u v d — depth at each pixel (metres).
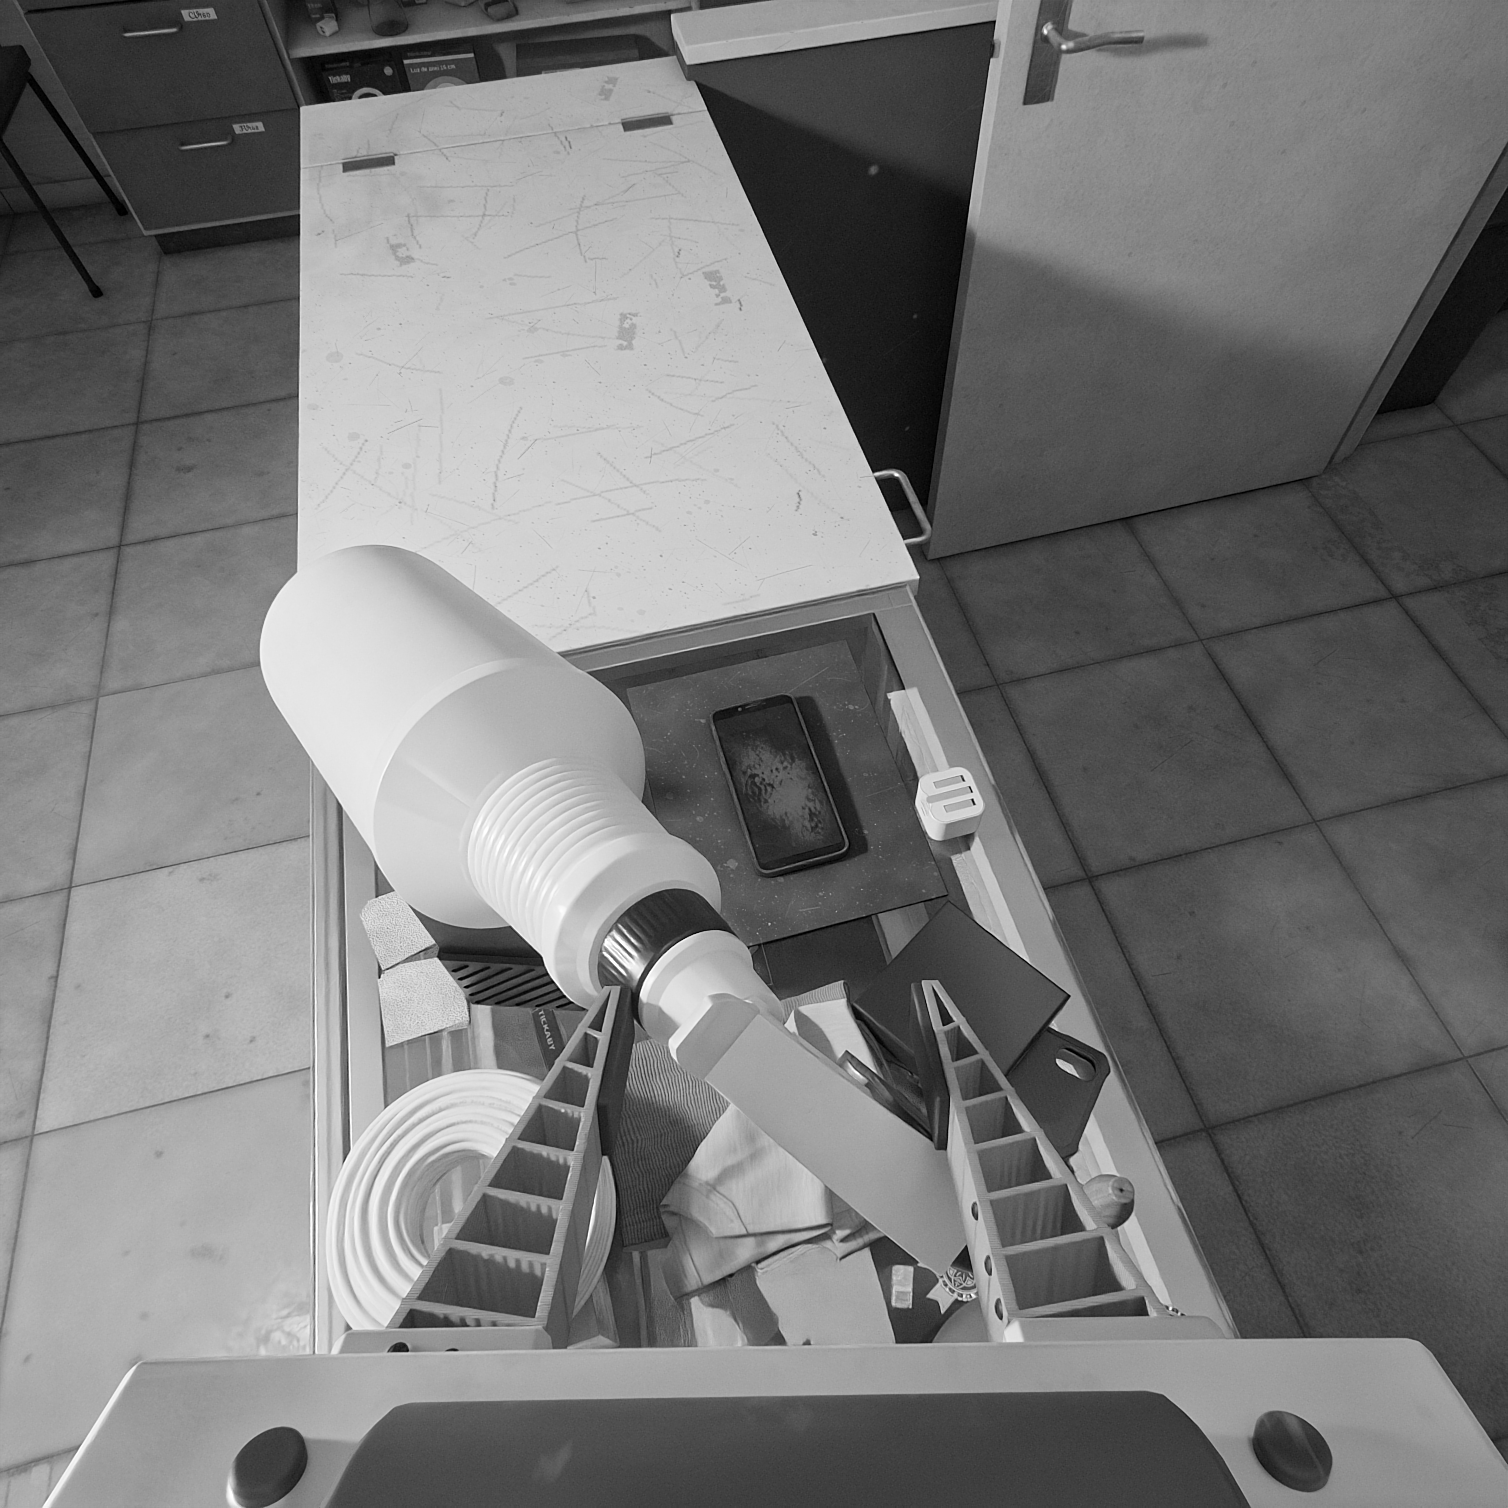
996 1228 0.137
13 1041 1.709
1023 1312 0.125
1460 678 2.051
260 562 2.315
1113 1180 0.512
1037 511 2.220
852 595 0.954
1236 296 1.885
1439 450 2.421
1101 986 1.716
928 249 1.835
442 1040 1.692
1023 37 1.420
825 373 1.128
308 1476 0.089
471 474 1.051
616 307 1.207
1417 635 2.114
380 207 1.343
